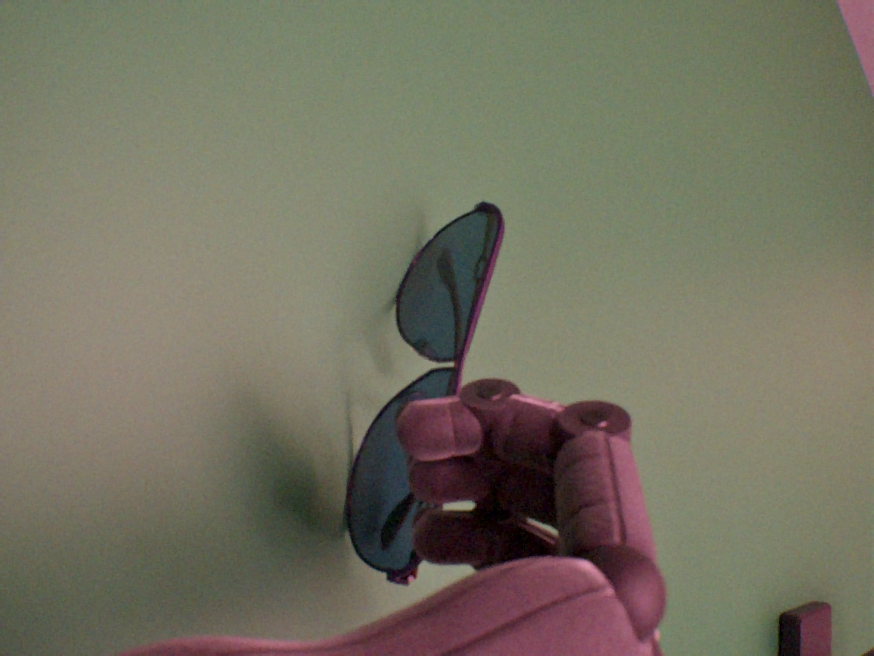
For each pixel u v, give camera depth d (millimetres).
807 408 493
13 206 203
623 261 380
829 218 568
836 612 491
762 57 536
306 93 274
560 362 339
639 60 421
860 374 565
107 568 206
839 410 529
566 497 136
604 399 355
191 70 245
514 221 334
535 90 357
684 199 427
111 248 221
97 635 201
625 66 411
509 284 326
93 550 205
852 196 612
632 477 138
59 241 211
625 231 385
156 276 229
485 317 314
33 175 208
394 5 308
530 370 326
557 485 145
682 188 428
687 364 404
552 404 162
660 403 383
